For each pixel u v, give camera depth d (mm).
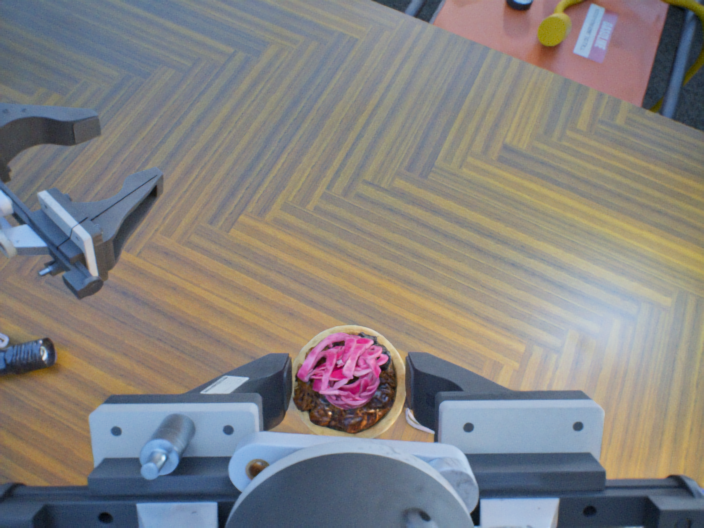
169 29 675
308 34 691
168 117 613
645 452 490
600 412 121
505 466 117
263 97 638
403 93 660
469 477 99
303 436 106
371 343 190
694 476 484
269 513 81
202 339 502
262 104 633
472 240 574
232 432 120
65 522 113
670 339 542
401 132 632
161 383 481
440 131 638
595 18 955
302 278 538
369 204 584
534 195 607
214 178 582
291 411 480
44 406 464
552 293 554
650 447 492
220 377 166
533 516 108
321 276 541
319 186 589
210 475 114
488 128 646
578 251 579
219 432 120
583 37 930
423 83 670
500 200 601
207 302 519
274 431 471
